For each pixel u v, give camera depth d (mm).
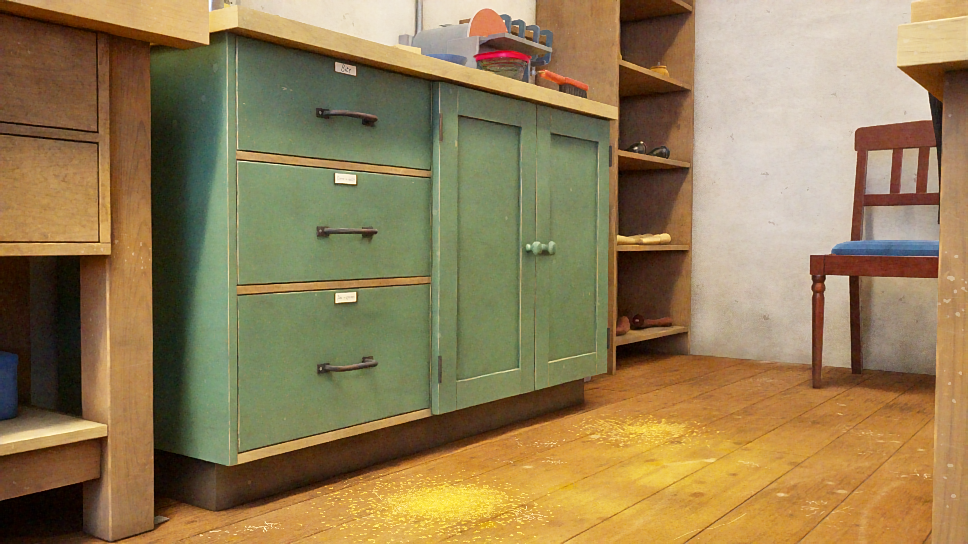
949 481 758
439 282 1920
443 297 1933
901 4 3208
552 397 2455
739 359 3571
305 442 1643
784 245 3479
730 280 3611
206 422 1536
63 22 1280
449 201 1941
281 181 1579
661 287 3746
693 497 1648
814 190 3406
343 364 1718
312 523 1488
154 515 1526
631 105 3804
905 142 3087
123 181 1384
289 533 1437
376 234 1784
